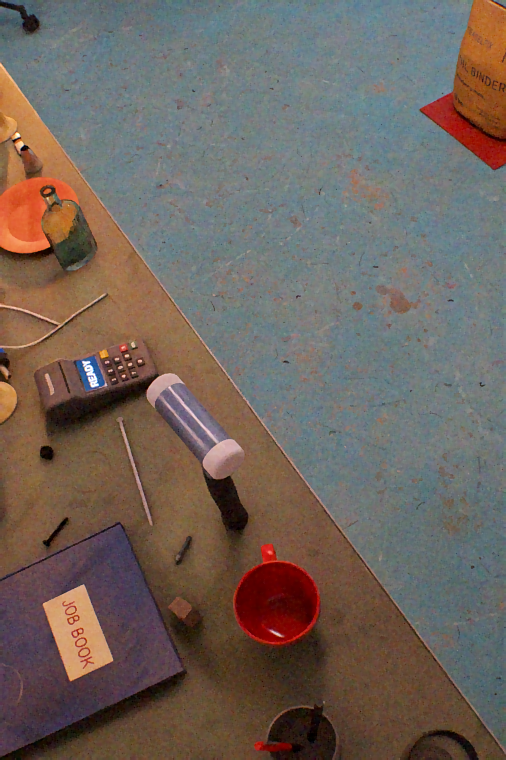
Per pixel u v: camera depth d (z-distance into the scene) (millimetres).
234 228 2559
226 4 3279
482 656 1755
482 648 1764
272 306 2370
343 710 873
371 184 2580
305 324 2318
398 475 2026
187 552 1003
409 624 915
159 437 1098
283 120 2811
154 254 2549
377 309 2310
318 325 2309
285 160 2696
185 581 983
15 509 1070
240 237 2534
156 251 2555
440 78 2825
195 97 2955
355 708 872
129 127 2915
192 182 2703
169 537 1017
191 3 3322
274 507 1019
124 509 1047
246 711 887
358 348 2248
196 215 2615
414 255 2397
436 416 2099
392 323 2277
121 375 1122
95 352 1149
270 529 1004
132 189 2729
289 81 2928
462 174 2550
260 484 1039
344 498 2015
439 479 2004
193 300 2425
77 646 930
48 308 1253
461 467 2012
